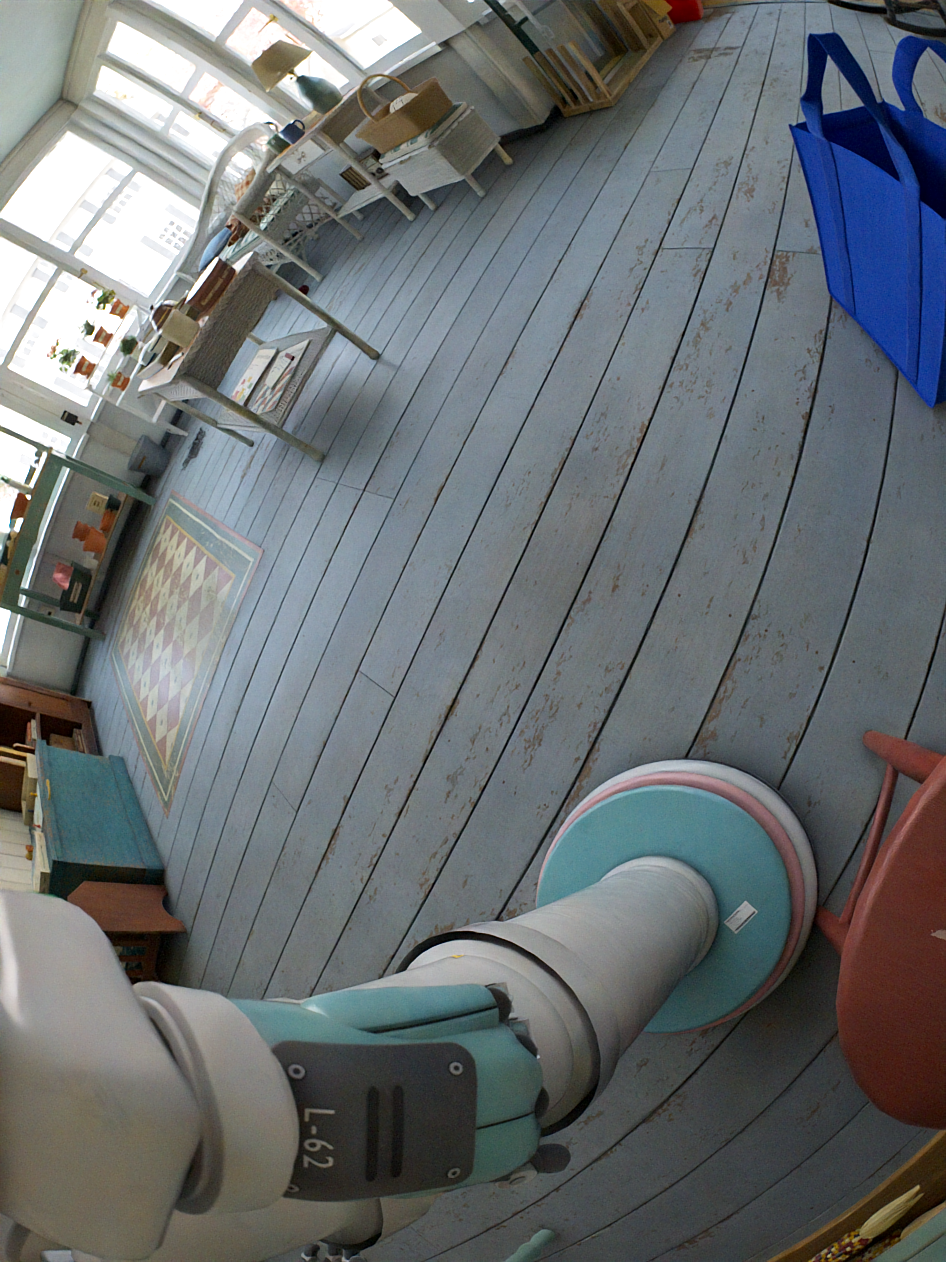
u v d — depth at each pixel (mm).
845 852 512
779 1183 302
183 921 1400
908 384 596
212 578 1847
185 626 1900
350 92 1432
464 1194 566
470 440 1175
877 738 471
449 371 1313
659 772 609
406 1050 68
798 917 436
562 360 1076
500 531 1039
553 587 926
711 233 917
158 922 1327
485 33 1144
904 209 339
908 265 408
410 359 1452
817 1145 313
